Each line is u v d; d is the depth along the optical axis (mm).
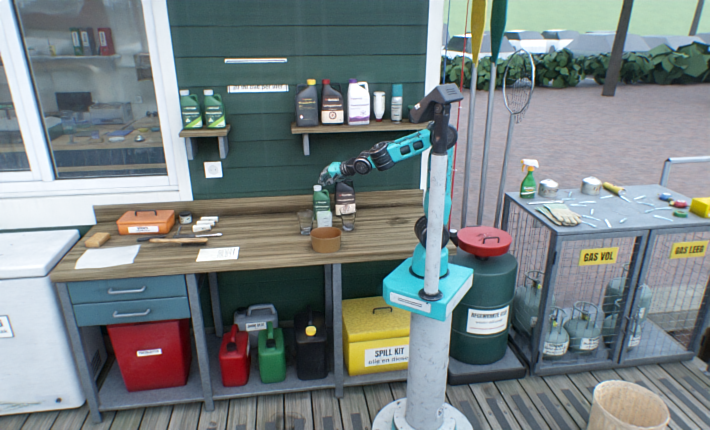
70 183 2542
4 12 2223
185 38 2346
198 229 2488
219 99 2358
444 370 2070
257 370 2630
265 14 2356
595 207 2652
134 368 2418
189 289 2203
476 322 2593
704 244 2506
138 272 2118
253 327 2752
